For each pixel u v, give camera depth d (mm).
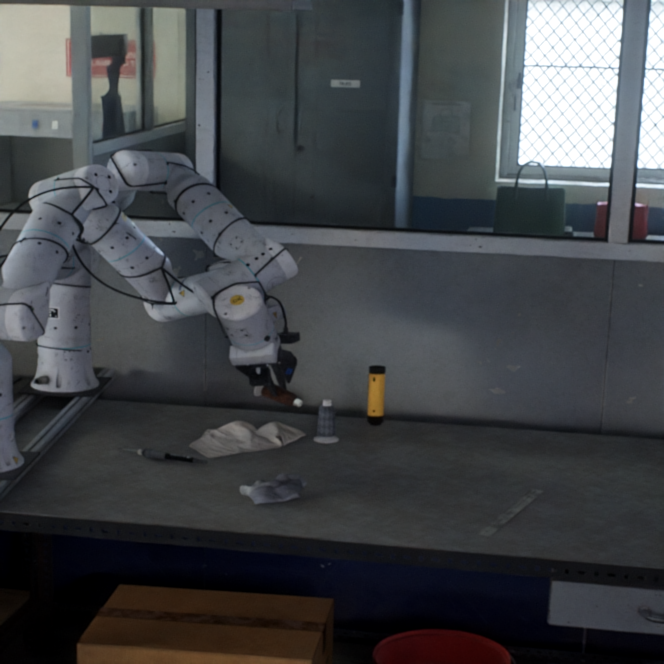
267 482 3081
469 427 3638
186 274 3962
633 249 3719
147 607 3565
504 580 4015
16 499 3063
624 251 3724
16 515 2992
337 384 3962
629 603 2795
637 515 3041
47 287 3102
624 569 2781
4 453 3144
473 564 2835
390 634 3832
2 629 3802
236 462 3332
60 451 3386
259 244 3327
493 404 3895
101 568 4235
